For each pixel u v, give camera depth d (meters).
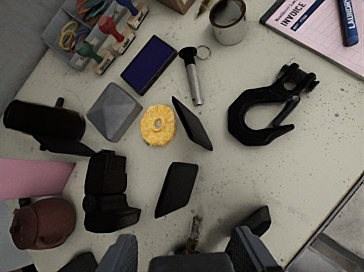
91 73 0.457
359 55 0.263
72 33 0.500
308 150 0.267
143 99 0.386
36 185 0.353
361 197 0.922
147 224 0.326
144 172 0.350
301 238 0.248
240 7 0.315
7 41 0.472
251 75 0.319
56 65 0.513
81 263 0.319
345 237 0.910
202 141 0.258
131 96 0.396
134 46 0.427
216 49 0.353
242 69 0.327
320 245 0.938
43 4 0.482
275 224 0.262
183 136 0.338
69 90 0.472
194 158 0.323
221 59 0.345
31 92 0.527
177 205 0.265
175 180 0.237
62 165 0.384
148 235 0.321
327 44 0.281
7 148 0.511
